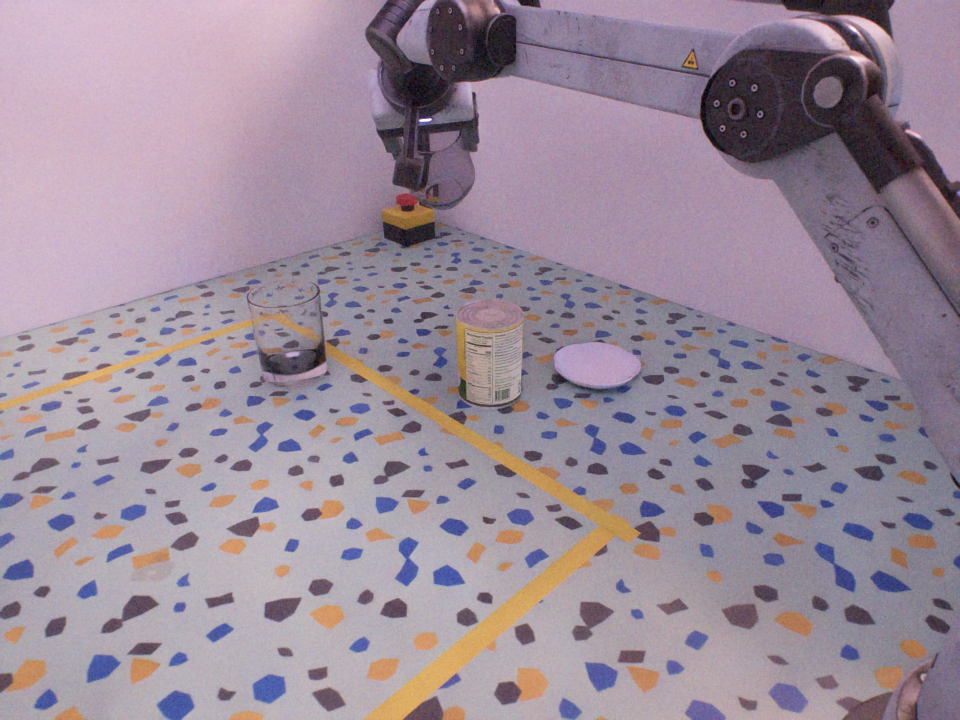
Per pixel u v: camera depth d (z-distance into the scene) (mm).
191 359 897
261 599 553
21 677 493
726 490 664
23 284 948
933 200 243
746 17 827
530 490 666
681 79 386
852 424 759
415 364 881
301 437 745
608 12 955
